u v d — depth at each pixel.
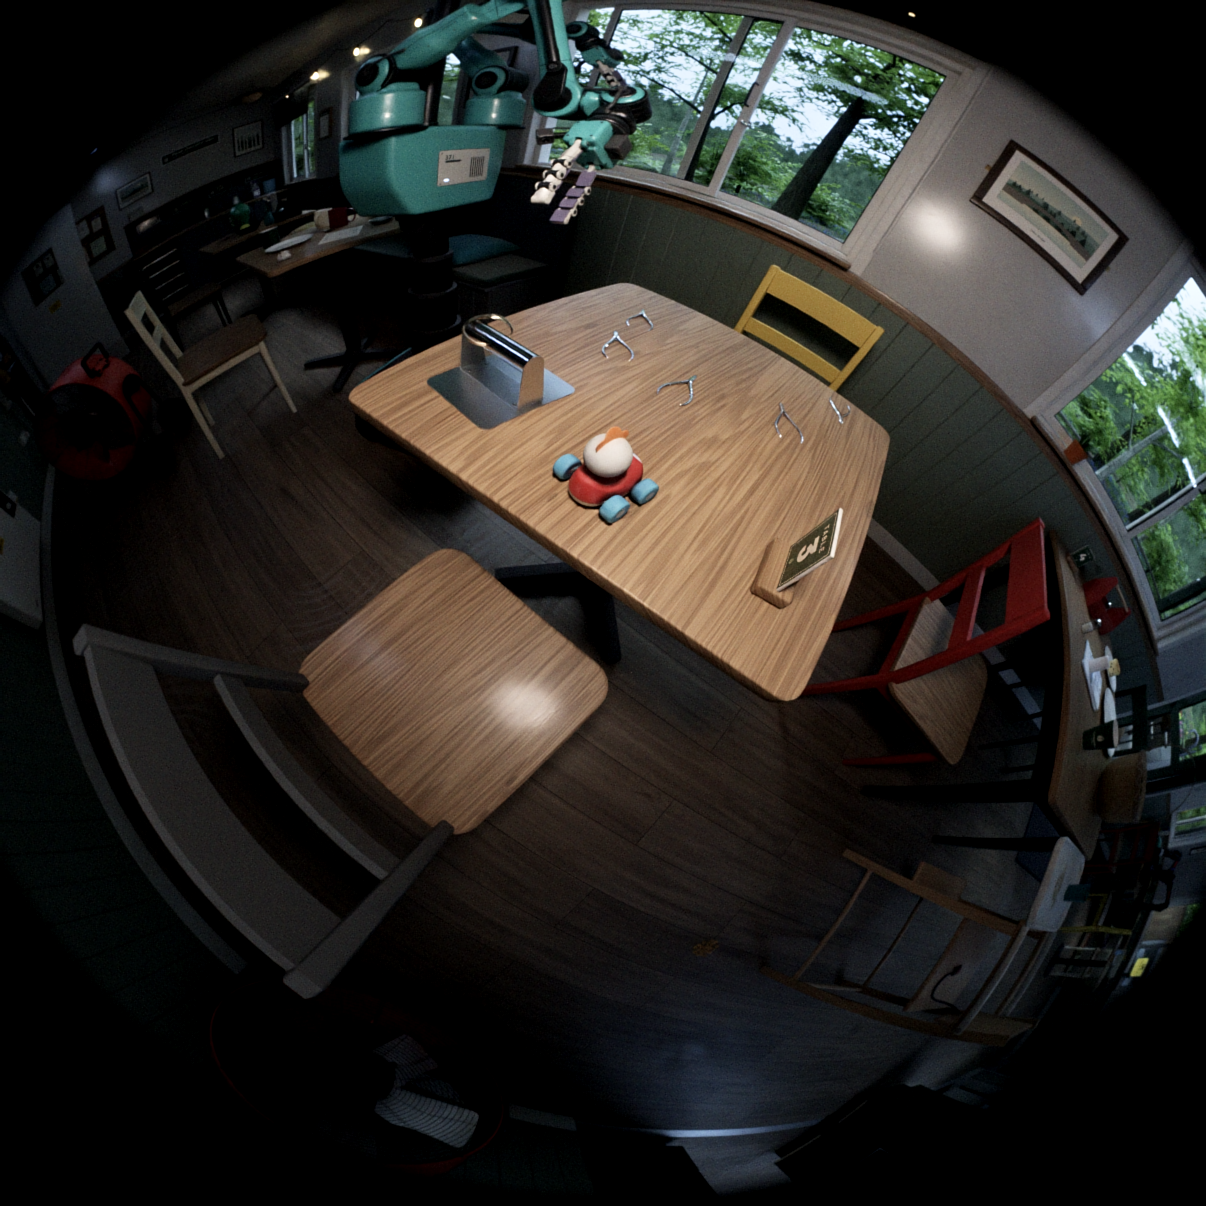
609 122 0.221
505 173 0.964
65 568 0.647
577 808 0.912
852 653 1.287
